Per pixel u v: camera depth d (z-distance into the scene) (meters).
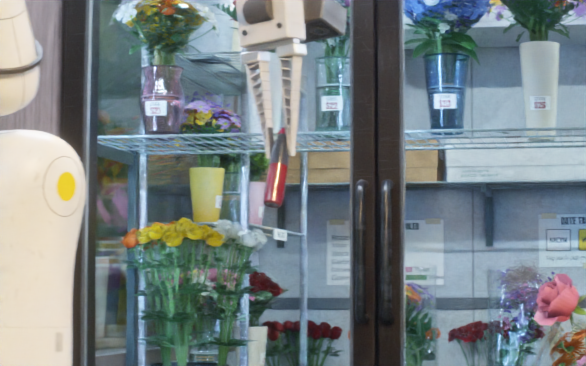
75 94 3.424
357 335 3.238
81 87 3.423
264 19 1.485
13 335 1.113
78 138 3.410
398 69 3.291
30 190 1.120
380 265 3.247
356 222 3.209
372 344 3.229
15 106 1.134
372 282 3.245
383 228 3.195
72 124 3.417
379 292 3.240
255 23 1.495
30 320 1.119
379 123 3.284
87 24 3.444
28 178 1.120
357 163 3.283
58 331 1.136
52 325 1.131
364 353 3.230
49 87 3.473
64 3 3.504
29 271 1.122
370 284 3.246
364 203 3.215
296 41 1.485
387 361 3.219
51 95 3.470
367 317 3.227
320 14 1.529
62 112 3.473
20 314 1.116
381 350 3.224
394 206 3.256
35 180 1.122
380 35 3.307
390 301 3.180
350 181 3.286
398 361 3.214
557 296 1.524
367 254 3.255
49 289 1.131
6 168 1.122
